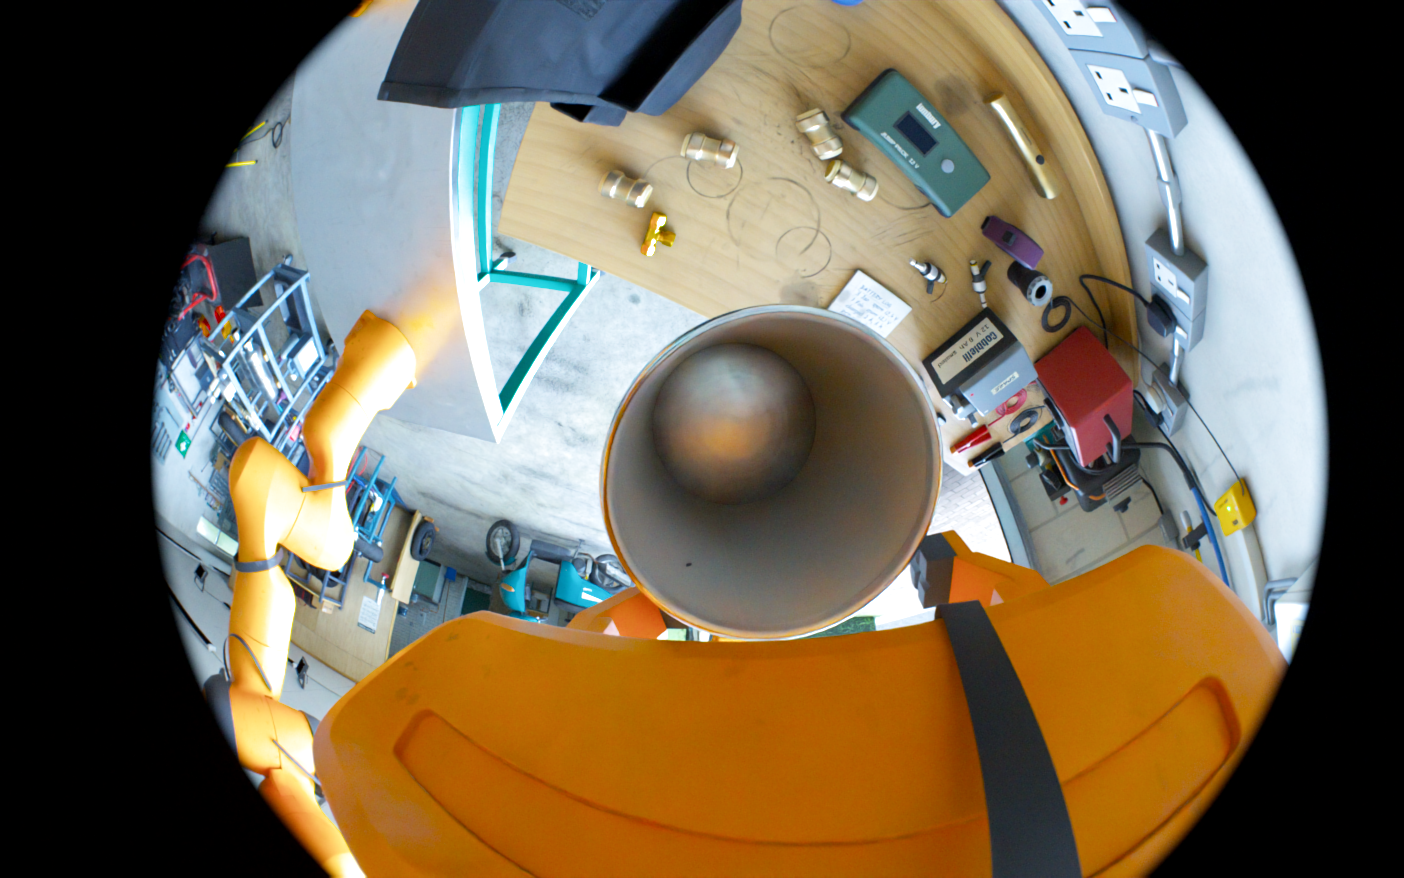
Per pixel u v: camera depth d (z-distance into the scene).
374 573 2.357
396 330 0.333
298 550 0.157
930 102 0.183
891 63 0.155
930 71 0.150
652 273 0.381
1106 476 0.493
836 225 0.329
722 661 0.052
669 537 0.116
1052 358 0.420
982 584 0.068
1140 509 0.552
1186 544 0.241
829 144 0.228
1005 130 0.173
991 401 0.415
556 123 0.206
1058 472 0.729
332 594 1.763
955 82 0.152
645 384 0.067
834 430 0.163
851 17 0.115
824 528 0.134
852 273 0.380
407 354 0.367
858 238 0.340
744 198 0.306
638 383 0.066
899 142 0.214
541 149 0.227
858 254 0.357
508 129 0.568
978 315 0.402
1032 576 0.056
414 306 0.315
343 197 0.129
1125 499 0.504
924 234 0.323
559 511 2.714
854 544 0.110
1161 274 0.128
